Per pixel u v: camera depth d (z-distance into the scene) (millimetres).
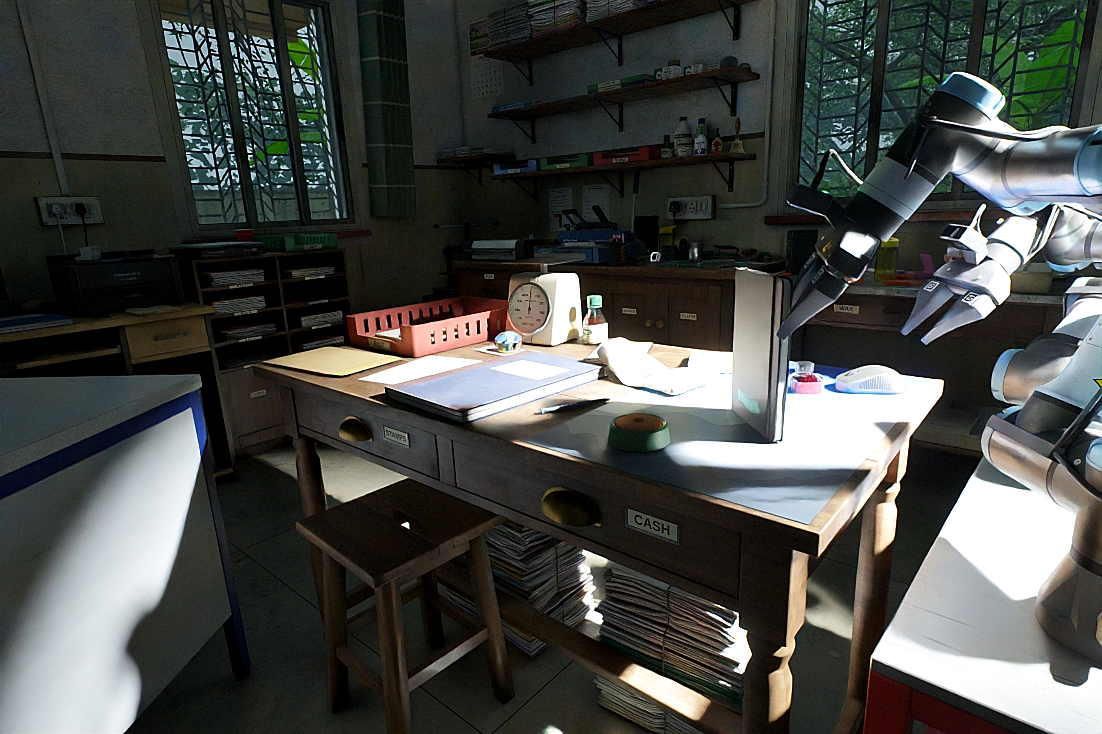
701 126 2746
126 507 1114
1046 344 989
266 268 2841
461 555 1611
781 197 2777
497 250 3271
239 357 2868
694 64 2912
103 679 1057
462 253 3881
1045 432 687
